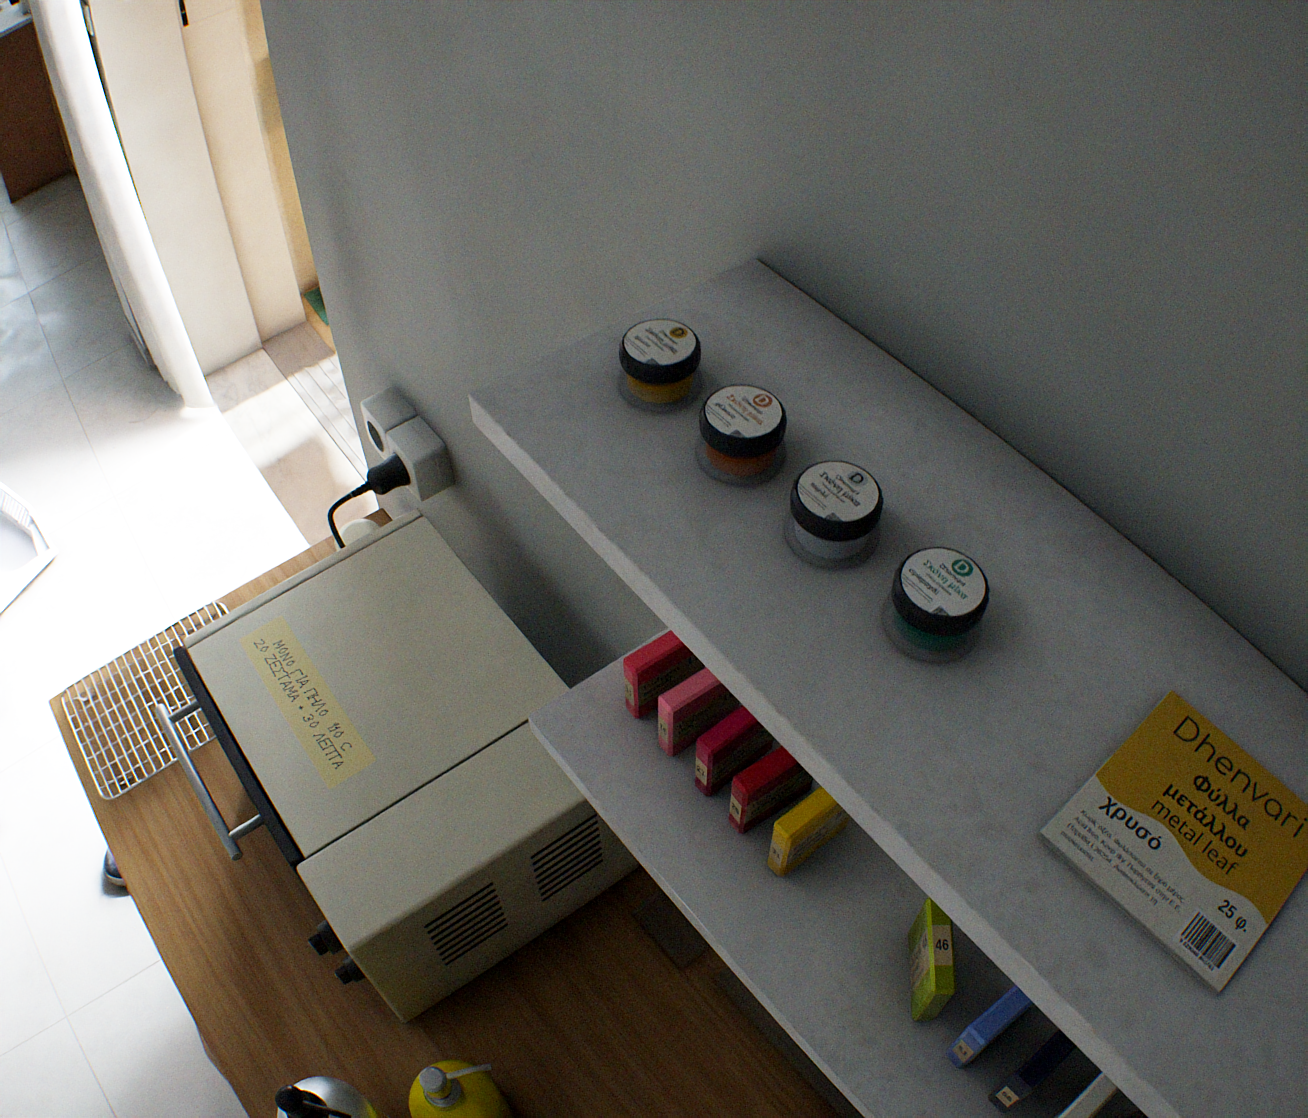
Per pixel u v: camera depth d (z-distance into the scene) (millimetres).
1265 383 343
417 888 867
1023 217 398
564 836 943
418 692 986
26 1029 1683
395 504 1491
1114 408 409
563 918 1069
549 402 481
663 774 670
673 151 561
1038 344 426
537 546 1069
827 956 596
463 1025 1013
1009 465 460
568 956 1063
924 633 389
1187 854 342
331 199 1081
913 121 417
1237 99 294
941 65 388
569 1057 996
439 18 692
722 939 603
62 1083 1626
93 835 1960
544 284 769
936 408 482
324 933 881
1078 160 362
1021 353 436
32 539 2432
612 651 1041
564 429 470
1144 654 399
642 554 427
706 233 577
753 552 428
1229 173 312
